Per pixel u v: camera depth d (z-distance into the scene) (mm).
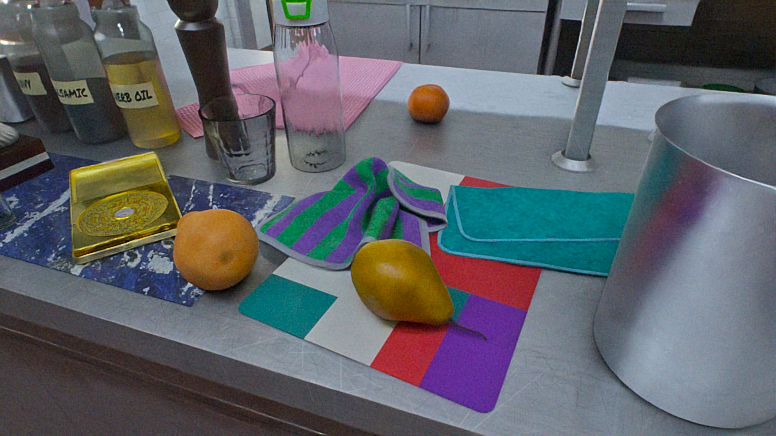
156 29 2890
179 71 910
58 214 490
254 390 350
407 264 327
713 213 223
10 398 792
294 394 334
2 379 747
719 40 2587
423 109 655
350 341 344
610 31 473
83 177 553
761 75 2613
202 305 378
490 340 343
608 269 407
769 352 241
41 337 522
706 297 242
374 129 668
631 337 293
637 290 280
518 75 867
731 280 229
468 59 2355
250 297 383
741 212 213
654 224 258
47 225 473
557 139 634
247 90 786
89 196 517
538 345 341
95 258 422
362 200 455
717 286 235
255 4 3772
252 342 346
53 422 787
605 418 292
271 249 439
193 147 625
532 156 592
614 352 312
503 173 556
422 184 533
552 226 455
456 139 637
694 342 257
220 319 365
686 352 263
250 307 374
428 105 651
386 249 337
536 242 437
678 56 2694
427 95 650
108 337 383
